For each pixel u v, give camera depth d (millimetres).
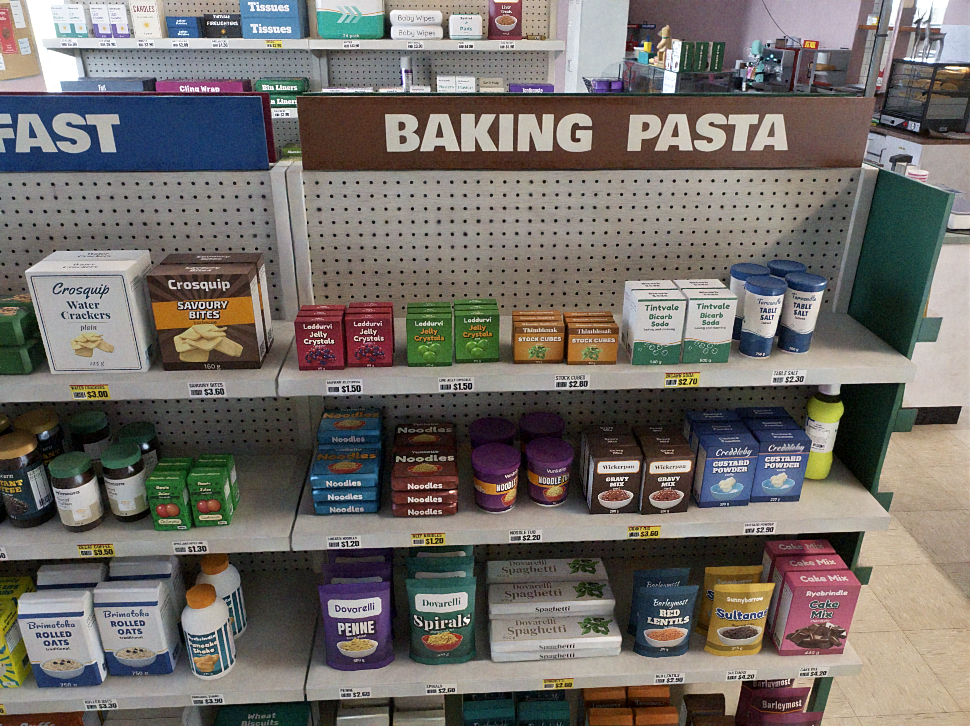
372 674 1538
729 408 1709
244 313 1294
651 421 1710
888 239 1463
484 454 1459
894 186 1441
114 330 1287
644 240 1530
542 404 1674
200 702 1501
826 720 2064
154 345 1367
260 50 3161
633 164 1460
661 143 1446
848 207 1527
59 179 1408
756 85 8499
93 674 1489
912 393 3455
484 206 1480
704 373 1351
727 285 1582
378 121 1396
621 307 1588
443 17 3152
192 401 1617
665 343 1351
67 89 2936
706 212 1513
